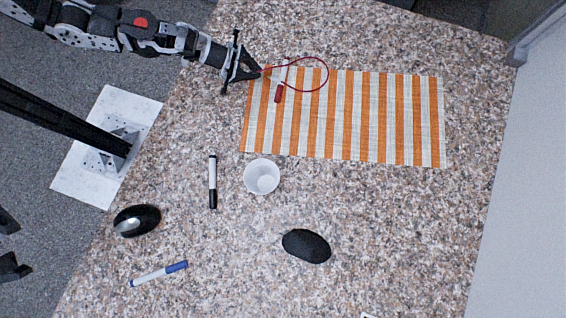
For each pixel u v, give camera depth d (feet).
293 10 2.774
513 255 1.834
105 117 3.595
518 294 1.684
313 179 2.360
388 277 2.161
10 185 5.028
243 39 2.706
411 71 2.584
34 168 5.096
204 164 2.412
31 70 5.600
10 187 5.019
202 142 2.461
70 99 5.421
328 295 2.140
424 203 2.291
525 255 1.740
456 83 2.545
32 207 4.922
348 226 2.261
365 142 2.423
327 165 2.386
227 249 2.238
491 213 2.207
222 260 2.219
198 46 2.698
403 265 2.180
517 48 2.487
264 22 2.747
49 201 4.942
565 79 1.938
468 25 5.627
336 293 2.142
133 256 2.240
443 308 2.099
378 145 2.414
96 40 1.913
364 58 2.627
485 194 2.298
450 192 2.308
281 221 2.282
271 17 2.760
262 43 2.690
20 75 5.579
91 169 3.431
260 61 2.643
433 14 5.707
